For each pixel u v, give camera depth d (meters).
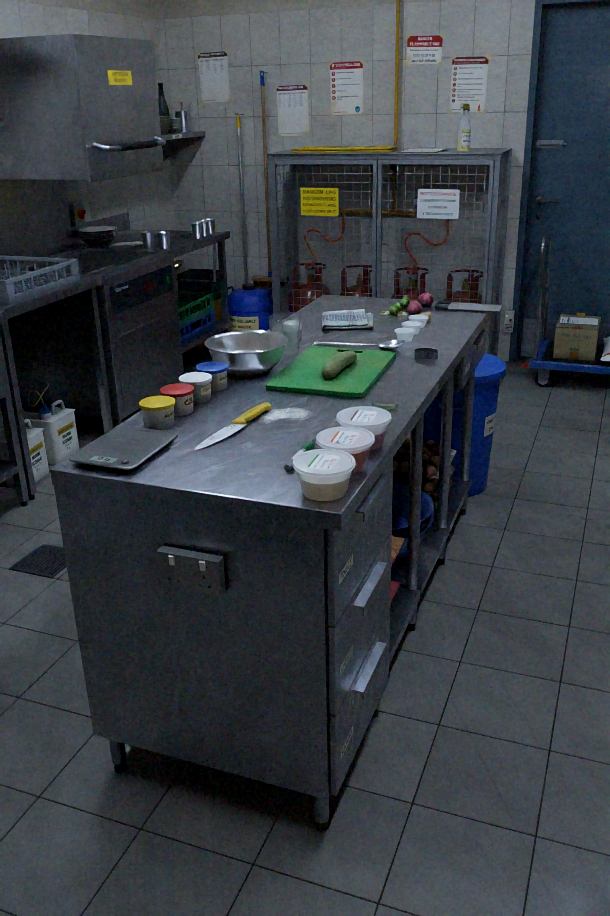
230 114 5.451
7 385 3.425
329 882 1.874
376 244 4.989
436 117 5.005
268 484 1.741
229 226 5.757
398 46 4.872
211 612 1.833
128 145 3.897
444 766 2.188
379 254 4.995
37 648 2.708
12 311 3.390
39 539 3.382
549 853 1.930
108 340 4.074
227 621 1.826
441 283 5.377
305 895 1.846
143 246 4.714
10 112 3.793
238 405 2.190
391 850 1.949
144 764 2.223
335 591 1.711
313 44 5.096
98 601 1.948
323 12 5.005
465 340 2.701
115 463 1.818
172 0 5.307
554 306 5.260
